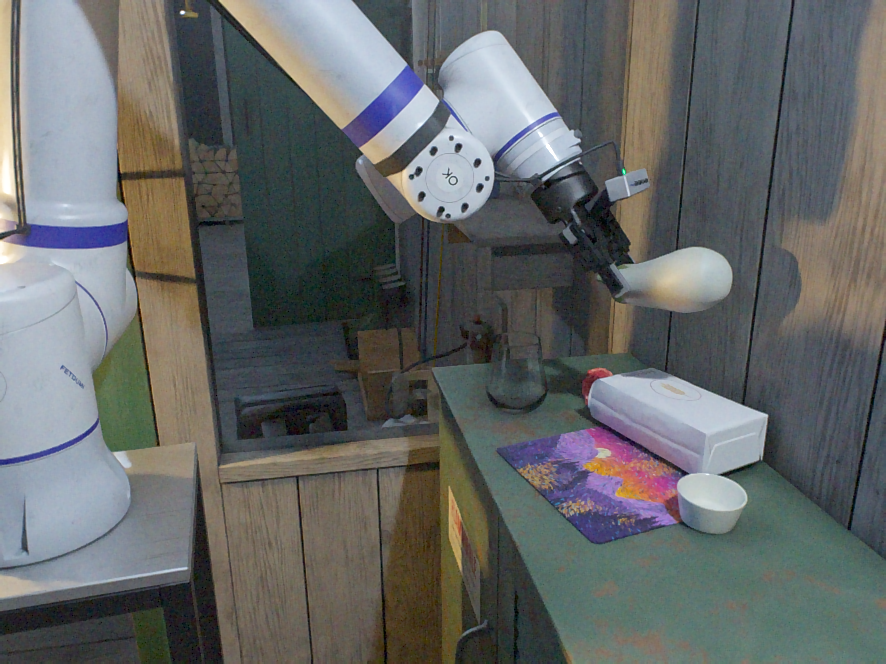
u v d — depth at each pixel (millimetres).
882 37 704
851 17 741
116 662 1899
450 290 2920
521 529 800
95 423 849
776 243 883
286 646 1436
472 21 2271
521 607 834
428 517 1403
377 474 1373
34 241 871
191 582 797
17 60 797
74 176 877
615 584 712
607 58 1319
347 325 4337
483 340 2144
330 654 1459
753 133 914
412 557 1424
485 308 2280
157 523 860
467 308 2631
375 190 939
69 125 857
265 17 736
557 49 1563
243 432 2089
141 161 1125
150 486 938
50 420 783
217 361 3929
